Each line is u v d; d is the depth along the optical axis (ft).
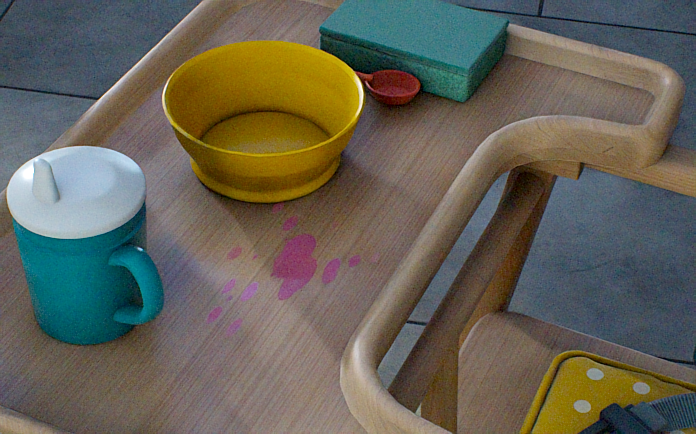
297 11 3.547
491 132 3.172
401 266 2.753
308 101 3.146
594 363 3.443
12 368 2.591
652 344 6.214
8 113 7.443
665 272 6.577
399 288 2.697
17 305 2.718
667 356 6.160
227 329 2.678
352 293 2.761
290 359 2.621
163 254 2.838
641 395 3.358
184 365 2.604
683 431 3.279
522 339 3.643
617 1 8.412
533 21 8.230
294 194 2.963
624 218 6.872
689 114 7.547
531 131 3.110
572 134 3.129
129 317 2.575
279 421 2.504
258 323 2.692
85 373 2.584
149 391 2.553
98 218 2.458
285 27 3.490
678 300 6.433
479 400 3.478
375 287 2.775
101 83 7.665
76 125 3.075
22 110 7.466
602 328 6.285
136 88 3.221
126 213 2.479
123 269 2.552
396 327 2.703
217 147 3.079
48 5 8.263
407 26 3.320
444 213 2.869
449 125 3.190
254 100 3.167
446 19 3.347
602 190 7.036
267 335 2.668
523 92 3.294
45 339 2.649
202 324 2.687
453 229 2.890
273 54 3.141
